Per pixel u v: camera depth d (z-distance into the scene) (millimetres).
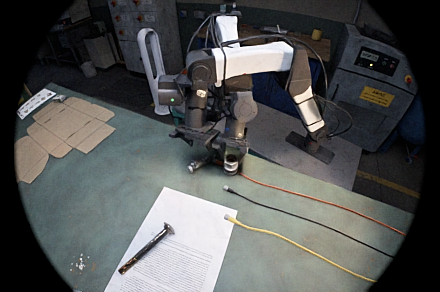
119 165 615
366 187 1508
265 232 468
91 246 430
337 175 639
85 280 371
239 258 426
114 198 529
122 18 2208
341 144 748
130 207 512
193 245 445
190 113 454
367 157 1748
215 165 618
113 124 765
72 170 596
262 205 517
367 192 1473
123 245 439
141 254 407
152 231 466
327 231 465
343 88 1438
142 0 1915
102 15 2767
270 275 398
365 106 1440
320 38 1635
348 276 383
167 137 711
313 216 496
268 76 1702
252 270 407
